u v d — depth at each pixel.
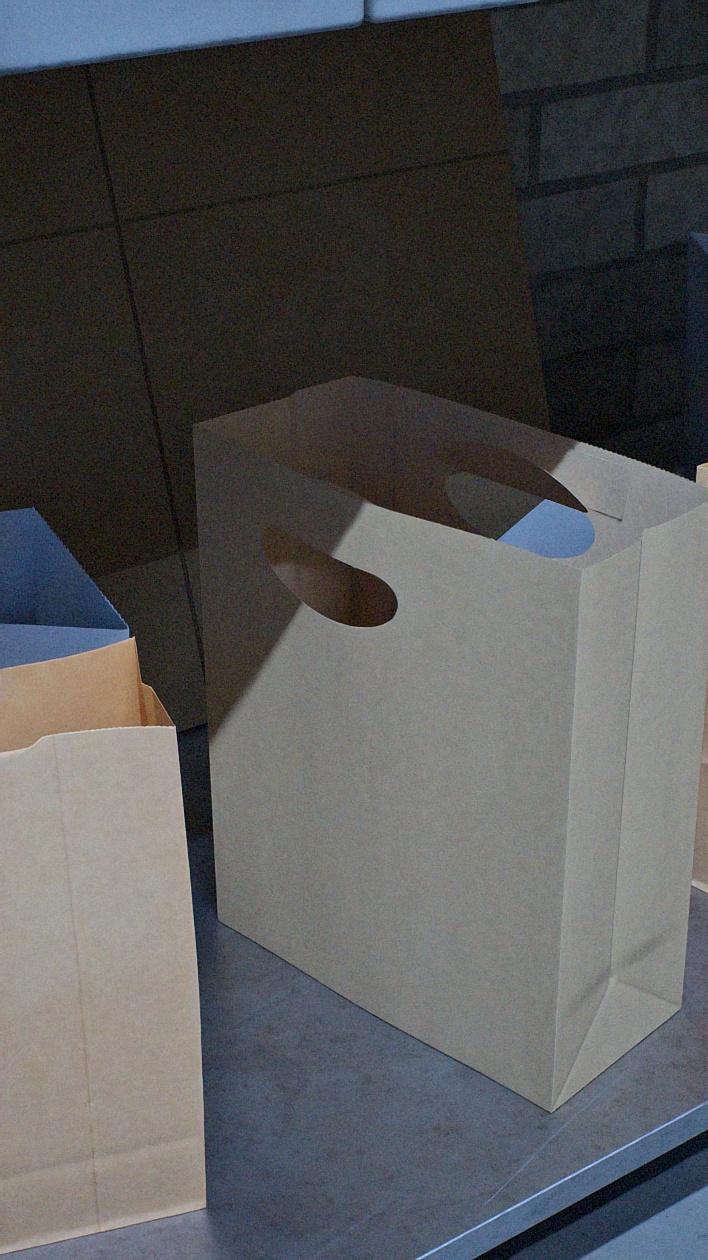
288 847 0.978
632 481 0.886
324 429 0.983
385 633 0.863
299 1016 0.974
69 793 0.753
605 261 1.481
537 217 1.425
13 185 1.121
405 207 1.271
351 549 0.858
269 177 1.213
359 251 1.255
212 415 1.208
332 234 1.243
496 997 0.907
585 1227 1.065
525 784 0.845
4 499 1.138
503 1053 0.918
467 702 0.849
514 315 1.330
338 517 0.856
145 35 0.516
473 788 0.867
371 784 0.908
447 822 0.885
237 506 0.918
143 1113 0.823
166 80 1.168
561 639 0.800
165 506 1.197
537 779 0.839
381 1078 0.932
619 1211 1.075
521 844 0.860
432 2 0.565
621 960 0.921
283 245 1.224
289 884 0.988
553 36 1.371
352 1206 0.857
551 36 1.370
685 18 1.436
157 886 0.777
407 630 0.854
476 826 0.874
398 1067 0.939
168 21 0.518
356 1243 0.837
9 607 1.013
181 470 1.200
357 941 0.961
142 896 0.777
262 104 1.205
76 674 0.805
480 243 1.308
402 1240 0.839
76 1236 0.841
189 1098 0.827
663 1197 1.085
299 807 0.959
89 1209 0.838
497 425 0.933
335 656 0.893
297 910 0.990
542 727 0.825
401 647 0.860
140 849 0.769
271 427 0.955
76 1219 0.839
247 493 0.909
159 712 0.771
